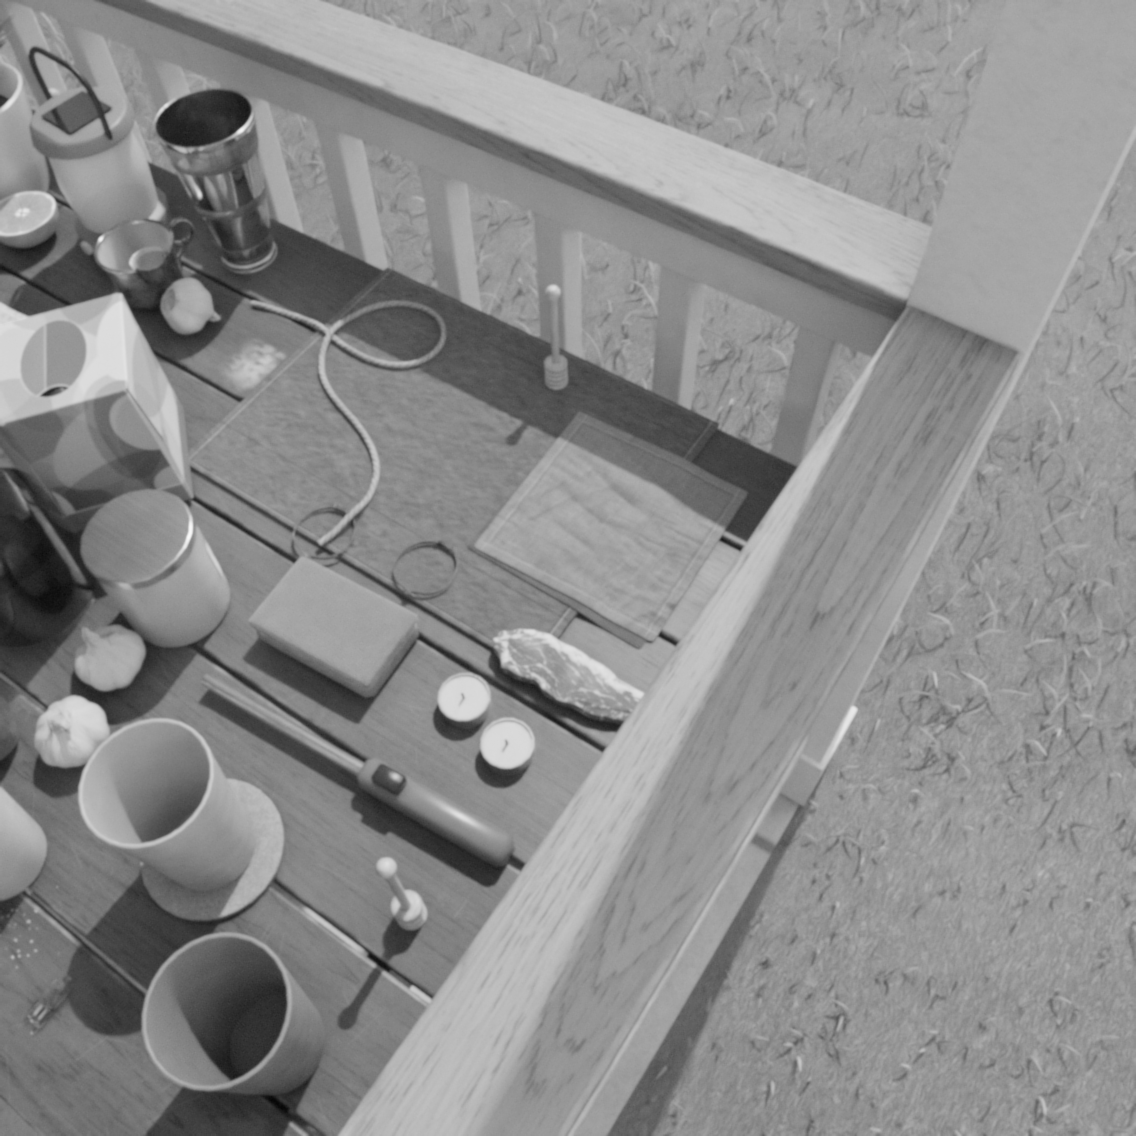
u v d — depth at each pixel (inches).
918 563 36.71
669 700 22.33
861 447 25.93
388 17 100.57
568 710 29.96
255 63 38.90
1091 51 21.10
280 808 28.53
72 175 37.28
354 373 36.93
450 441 35.16
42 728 28.31
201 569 29.72
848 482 25.35
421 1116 18.07
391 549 32.86
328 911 26.99
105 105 36.87
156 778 26.19
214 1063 23.72
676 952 19.66
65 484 31.79
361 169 41.65
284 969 21.52
